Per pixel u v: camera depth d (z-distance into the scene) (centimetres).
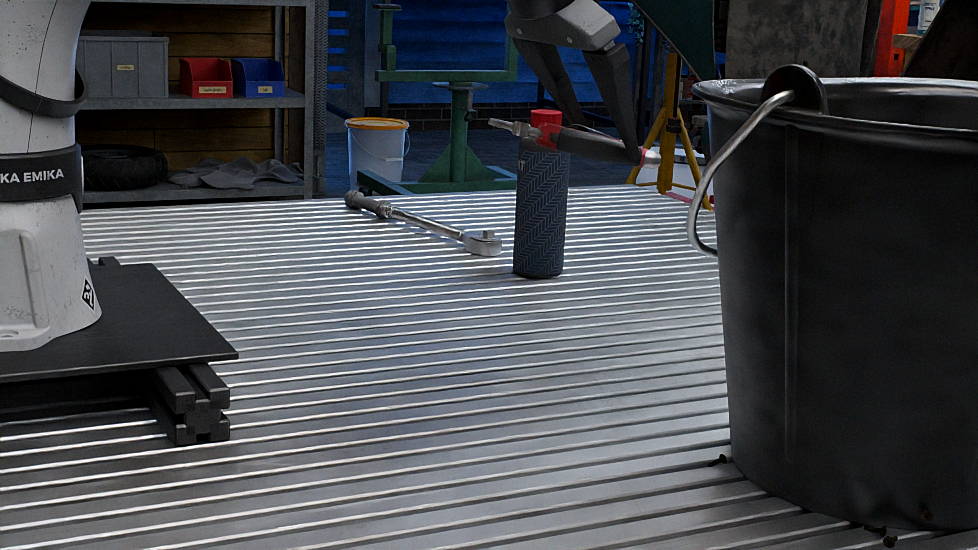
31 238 99.4
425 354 118.3
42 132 100.1
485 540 82.1
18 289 100.2
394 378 110.9
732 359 92.5
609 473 93.2
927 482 84.8
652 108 760.0
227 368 111.5
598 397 109.2
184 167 542.0
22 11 96.1
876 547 84.4
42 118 99.9
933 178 77.3
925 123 103.1
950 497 85.3
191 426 94.2
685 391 111.1
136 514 84.2
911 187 77.9
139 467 90.5
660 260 157.0
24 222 99.7
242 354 115.3
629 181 291.5
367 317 128.4
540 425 101.8
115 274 121.3
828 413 85.3
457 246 159.0
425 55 749.3
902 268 79.8
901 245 79.3
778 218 83.6
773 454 89.6
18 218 99.6
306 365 113.5
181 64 509.3
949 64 185.7
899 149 77.3
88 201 485.6
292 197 556.0
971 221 77.9
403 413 102.9
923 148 76.8
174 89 517.5
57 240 102.3
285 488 88.5
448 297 136.5
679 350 123.2
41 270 100.4
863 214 79.6
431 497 87.8
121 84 484.5
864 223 79.8
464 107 500.6
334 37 725.1
